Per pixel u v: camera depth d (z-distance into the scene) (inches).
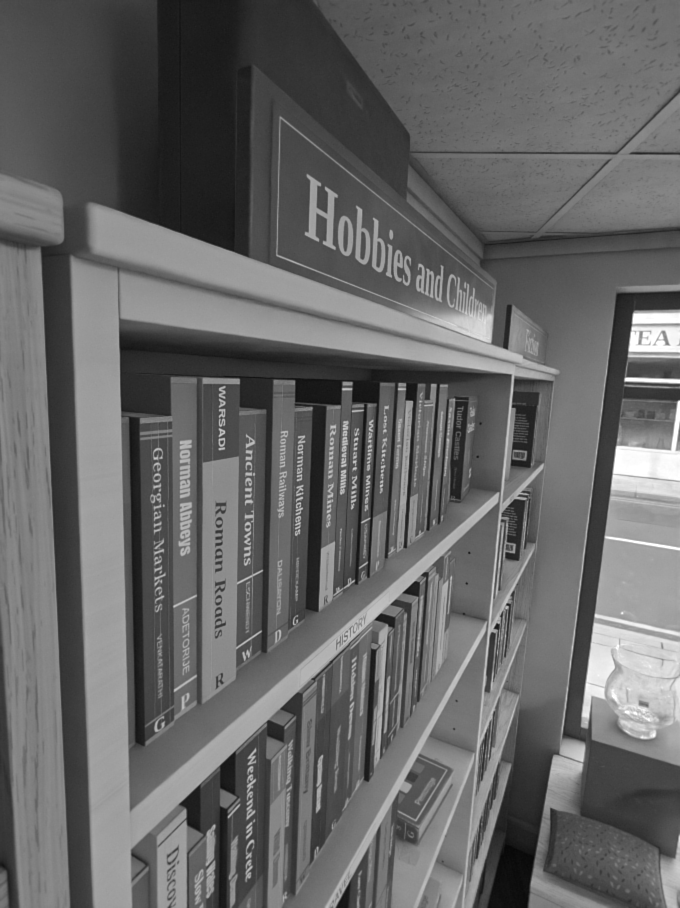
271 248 12.25
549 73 32.71
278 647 15.39
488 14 27.81
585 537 72.34
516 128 40.02
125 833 9.20
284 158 12.30
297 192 12.92
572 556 73.43
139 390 11.16
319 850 20.11
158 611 11.00
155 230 7.73
